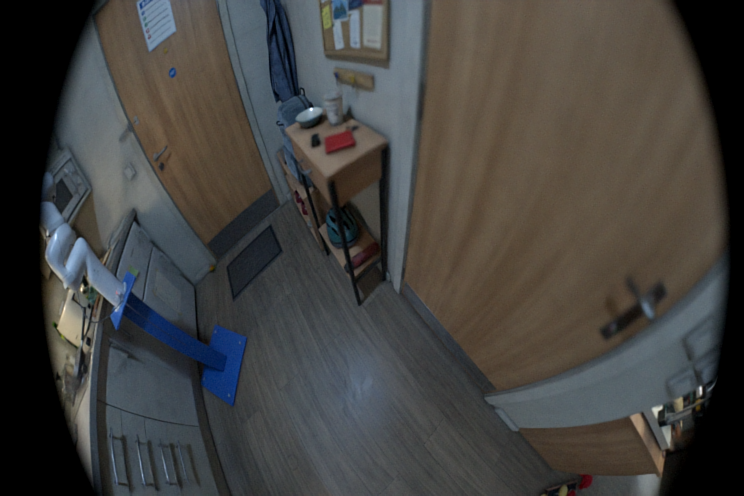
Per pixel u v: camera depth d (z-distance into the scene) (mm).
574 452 377
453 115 409
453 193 532
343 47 555
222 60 704
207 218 1137
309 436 797
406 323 1156
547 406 477
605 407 229
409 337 1110
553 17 131
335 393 936
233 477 561
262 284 1277
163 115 527
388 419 870
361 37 473
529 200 340
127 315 262
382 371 1009
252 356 996
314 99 989
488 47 256
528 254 393
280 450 728
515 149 320
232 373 902
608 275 208
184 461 329
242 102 1003
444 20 288
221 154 1031
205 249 1208
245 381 904
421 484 675
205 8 416
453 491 634
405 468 727
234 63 774
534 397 516
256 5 655
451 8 260
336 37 551
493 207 435
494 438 757
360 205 1143
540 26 158
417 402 914
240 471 597
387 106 571
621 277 178
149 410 276
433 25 313
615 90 99
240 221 1425
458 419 846
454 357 1020
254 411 818
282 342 1068
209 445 591
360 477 700
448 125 436
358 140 632
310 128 715
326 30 570
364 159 618
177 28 339
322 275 1330
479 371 840
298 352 1045
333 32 549
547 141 252
